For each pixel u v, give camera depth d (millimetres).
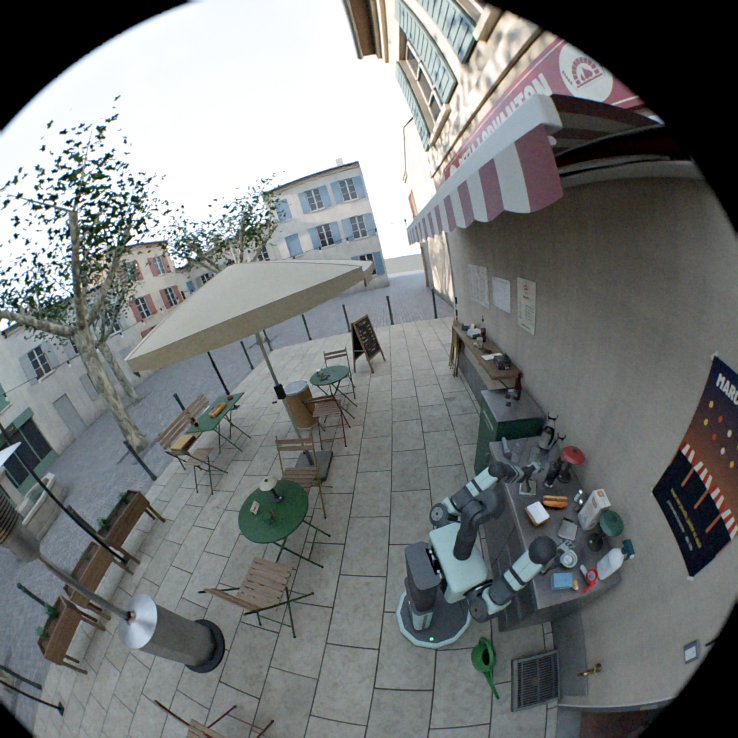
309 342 8053
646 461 505
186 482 3515
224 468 3580
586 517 798
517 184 310
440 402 3539
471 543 662
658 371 417
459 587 658
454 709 784
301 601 1763
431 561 785
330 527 2341
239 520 1777
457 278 3154
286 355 7513
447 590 723
